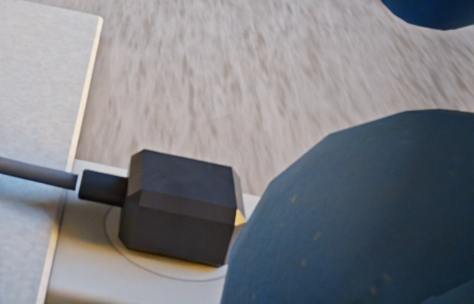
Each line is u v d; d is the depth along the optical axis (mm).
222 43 526
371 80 517
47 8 490
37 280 270
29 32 452
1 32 445
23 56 423
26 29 455
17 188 315
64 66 421
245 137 416
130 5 558
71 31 465
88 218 312
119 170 347
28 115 368
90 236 302
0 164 304
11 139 347
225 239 290
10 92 385
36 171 304
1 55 419
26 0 530
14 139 347
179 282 288
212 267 298
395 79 526
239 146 406
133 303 274
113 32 509
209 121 424
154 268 292
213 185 300
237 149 403
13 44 434
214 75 478
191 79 467
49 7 492
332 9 633
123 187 302
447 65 568
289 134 428
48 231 295
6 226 293
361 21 620
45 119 368
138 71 464
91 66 431
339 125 449
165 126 410
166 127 410
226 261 294
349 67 530
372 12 646
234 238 291
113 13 538
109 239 302
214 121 425
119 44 493
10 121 360
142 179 295
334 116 458
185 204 289
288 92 476
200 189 296
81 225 307
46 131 358
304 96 475
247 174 383
